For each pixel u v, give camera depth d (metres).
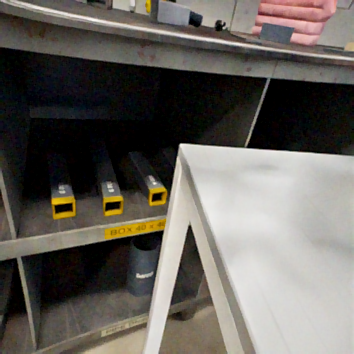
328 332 0.148
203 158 0.300
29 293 0.582
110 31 0.335
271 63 0.473
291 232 0.214
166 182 0.708
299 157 0.348
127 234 0.570
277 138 1.083
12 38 0.319
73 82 0.896
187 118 0.815
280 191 0.266
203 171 0.274
